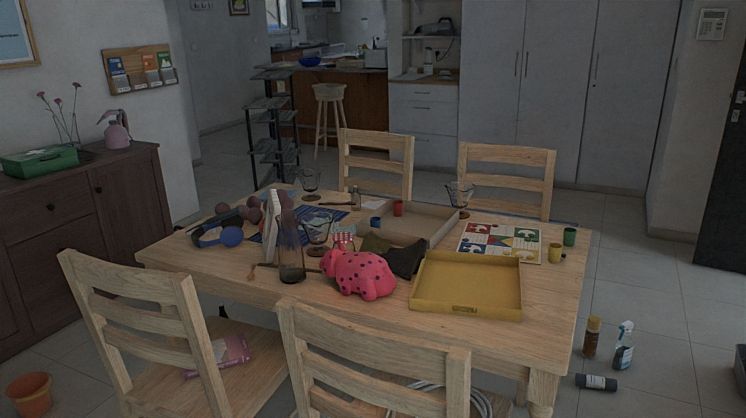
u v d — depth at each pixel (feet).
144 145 9.325
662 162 10.512
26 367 7.416
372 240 5.490
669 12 11.483
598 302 8.705
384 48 17.919
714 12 9.101
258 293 4.794
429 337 4.067
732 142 8.818
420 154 15.643
